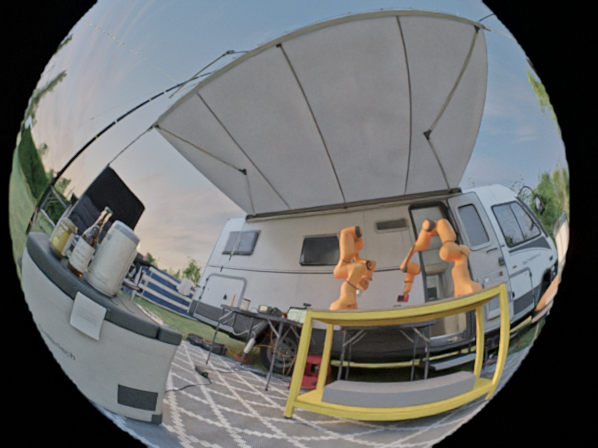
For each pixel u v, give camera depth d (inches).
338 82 51.16
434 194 88.07
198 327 161.90
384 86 48.56
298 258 102.80
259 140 77.99
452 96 41.63
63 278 6.05
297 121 67.49
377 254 84.68
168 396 15.22
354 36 36.67
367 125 63.45
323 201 114.90
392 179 87.57
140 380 8.77
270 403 27.79
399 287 68.60
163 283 189.58
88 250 11.02
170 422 7.67
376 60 41.60
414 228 83.83
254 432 12.90
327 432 14.45
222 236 144.29
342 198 109.68
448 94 41.78
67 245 8.66
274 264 106.26
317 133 71.52
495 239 49.81
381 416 13.78
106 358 6.75
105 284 11.97
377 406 17.20
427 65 36.69
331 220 112.19
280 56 46.15
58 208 83.15
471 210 67.83
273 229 126.93
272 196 116.78
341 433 13.53
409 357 58.02
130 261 18.01
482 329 19.88
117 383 5.83
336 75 49.17
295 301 85.09
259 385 40.98
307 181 99.09
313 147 77.92
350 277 44.75
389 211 98.37
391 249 82.91
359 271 44.63
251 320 84.72
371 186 95.34
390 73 43.96
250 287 100.82
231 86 56.51
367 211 105.30
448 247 32.98
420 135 60.95
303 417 21.55
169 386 19.34
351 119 62.68
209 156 89.90
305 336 33.95
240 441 9.22
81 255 10.03
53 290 4.38
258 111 65.35
